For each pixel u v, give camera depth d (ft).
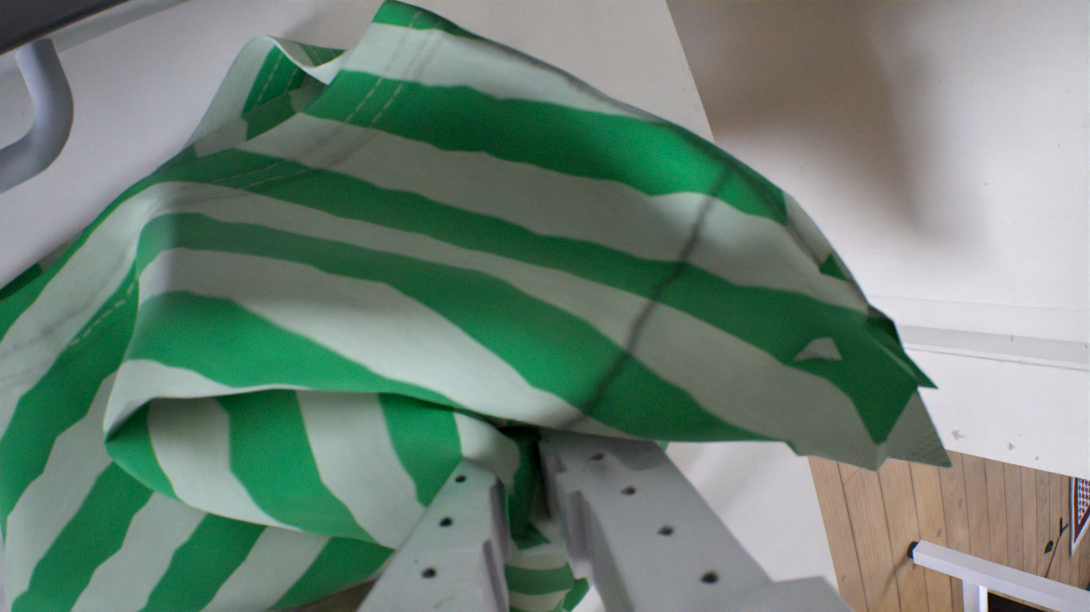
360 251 0.329
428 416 0.332
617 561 0.264
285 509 0.335
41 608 0.400
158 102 0.480
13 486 0.398
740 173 0.334
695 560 0.257
